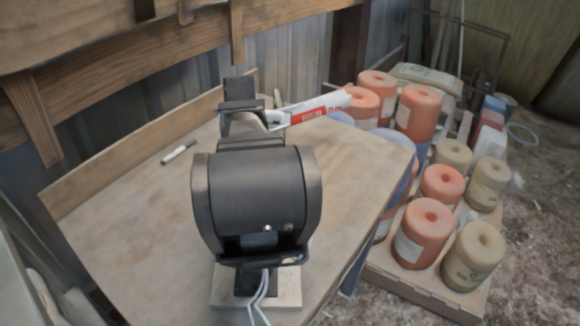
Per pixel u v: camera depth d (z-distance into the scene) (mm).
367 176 805
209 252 612
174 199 728
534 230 1637
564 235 1595
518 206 1826
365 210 710
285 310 511
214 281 540
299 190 196
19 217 526
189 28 825
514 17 2422
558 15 2212
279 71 1640
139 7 589
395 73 2473
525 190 1955
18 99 484
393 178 799
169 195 738
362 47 1952
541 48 2375
